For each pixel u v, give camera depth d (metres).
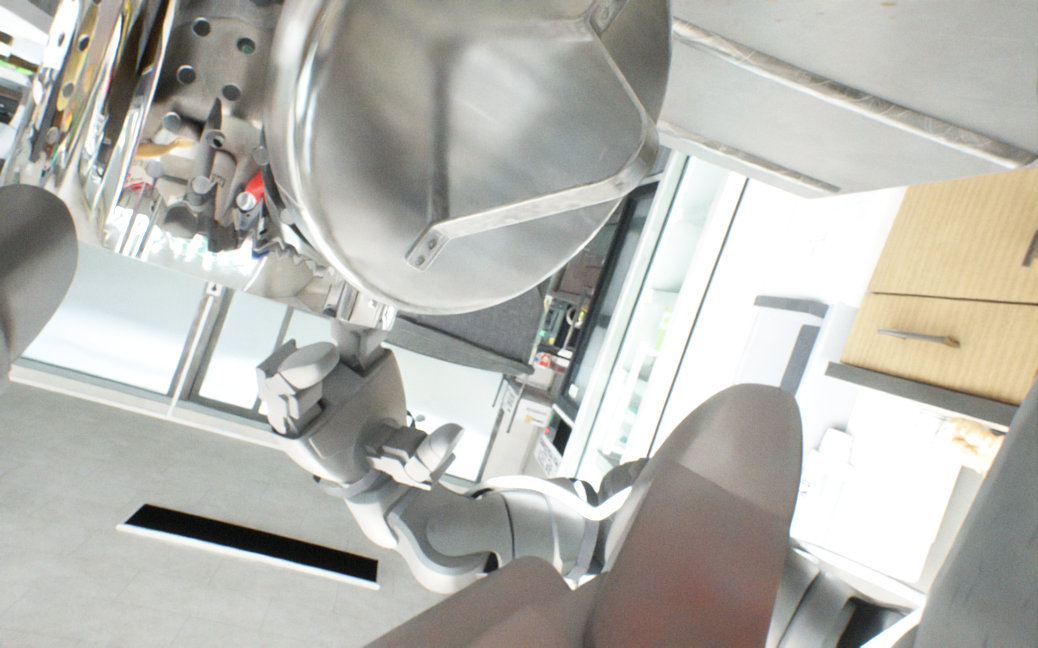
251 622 3.405
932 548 1.989
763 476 0.083
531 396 5.538
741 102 0.292
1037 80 0.139
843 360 1.683
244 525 4.280
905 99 0.245
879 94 0.247
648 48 0.201
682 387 2.211
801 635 0.465
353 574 4.113
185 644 3.116
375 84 0.158
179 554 3.797
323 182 0.163
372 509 0.486
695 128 0.344
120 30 0.184
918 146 0.282
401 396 0.492
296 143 0.157
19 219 0.133
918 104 0.246
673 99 0.314
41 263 0.132
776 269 2.126
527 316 2.157
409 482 0.456
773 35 0.229
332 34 0.148
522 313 2.139
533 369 2.206
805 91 0.255
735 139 0.340
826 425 1.826
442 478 6.132
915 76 0.228
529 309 2.157
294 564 4.009
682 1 0.226
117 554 3.631
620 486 0.519
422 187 0.180
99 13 0.187
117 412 5.555
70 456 4.559
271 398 0.417
